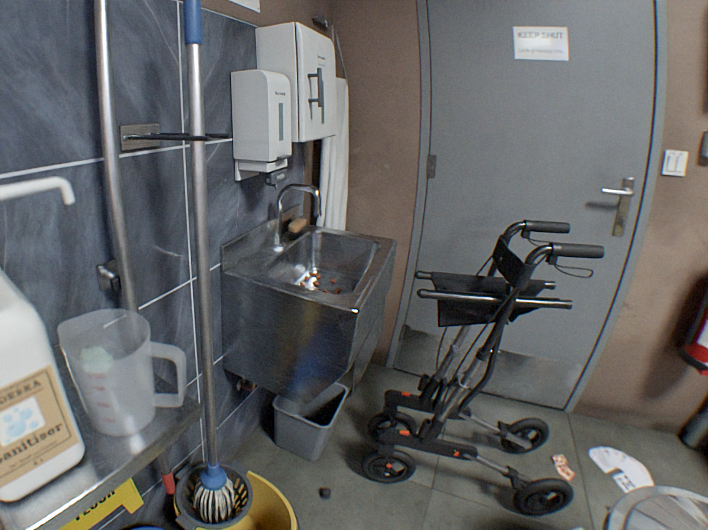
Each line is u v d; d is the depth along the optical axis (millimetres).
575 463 575
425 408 872
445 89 1090
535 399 891
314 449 938
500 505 572
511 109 929
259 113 743
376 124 1308
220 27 736
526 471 640
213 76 733
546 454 662
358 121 1360
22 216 438
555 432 725
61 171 482
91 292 538
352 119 1377
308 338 674
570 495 432
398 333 1343
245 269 820
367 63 1284
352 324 599
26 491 238
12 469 230
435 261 1210
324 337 646
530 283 644
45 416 263
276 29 803
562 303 526
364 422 1100
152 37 589
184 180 693
